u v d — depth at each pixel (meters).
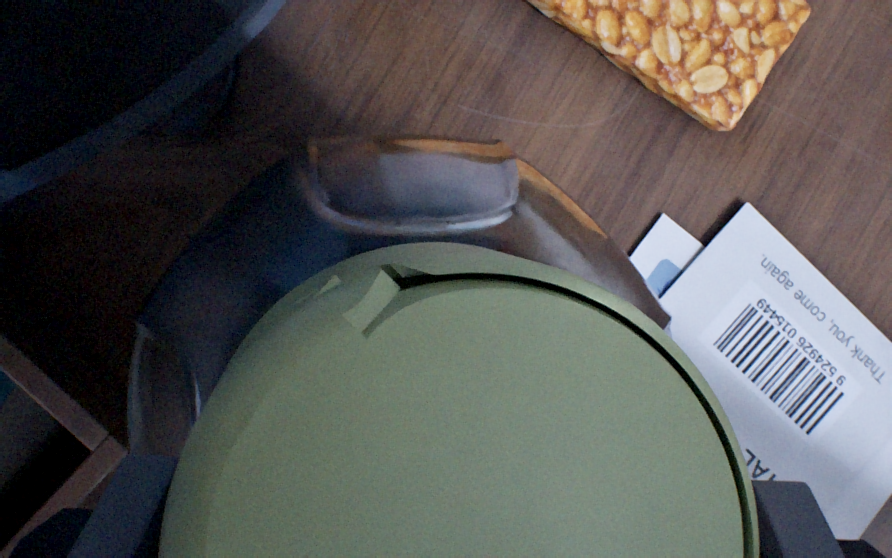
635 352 0.087
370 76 0.318
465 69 0.320
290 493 0.081
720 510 0.087
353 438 0.082
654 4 0.311
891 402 0.334
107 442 0.264
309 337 0.083
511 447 0.083
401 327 0.084
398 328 0.084
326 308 0.084
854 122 0.333
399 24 0.318
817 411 0.332
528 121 0.323
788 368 0.330
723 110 0.314
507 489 0.082
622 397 0.086
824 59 0.331
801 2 0.316
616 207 0.326
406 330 0.084
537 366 0.084
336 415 0.082
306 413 0.082
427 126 0.320
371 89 0.318
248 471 0.082
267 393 0.083
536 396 0.084
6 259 0.309
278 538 0.081
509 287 0.086
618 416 0.085
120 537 0.090
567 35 0.323
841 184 0.333
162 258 0.313
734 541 0.088
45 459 0.306
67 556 0.088
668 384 0.088
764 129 0.330
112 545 0.089
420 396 0.083
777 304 0.329
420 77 0.319
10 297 0.293
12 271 0.309
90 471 0.264
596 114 0.325
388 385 0.083
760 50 0.314
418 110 0.319
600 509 0.084
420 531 0.081
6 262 0.309
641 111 0.326
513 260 0.088
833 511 0.335
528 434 0.083
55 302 0.311
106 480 0.314
